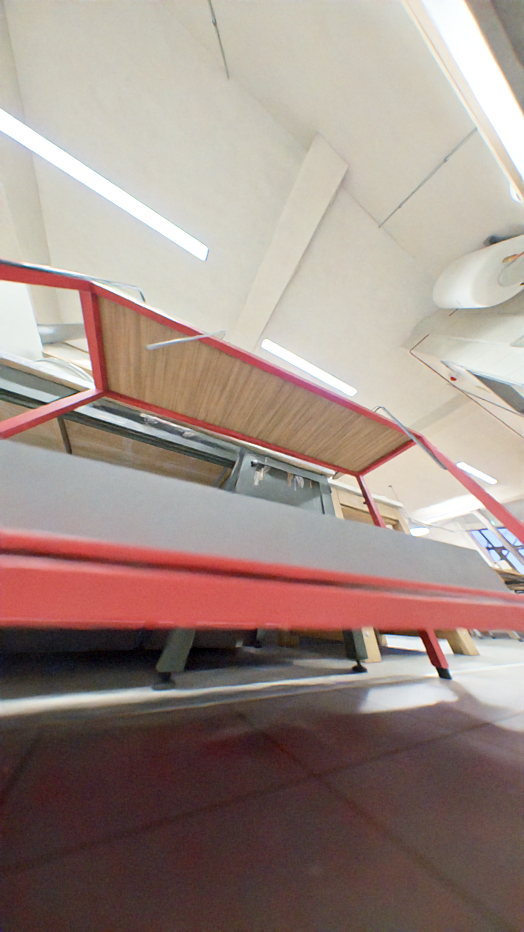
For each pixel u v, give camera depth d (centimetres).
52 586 8.3
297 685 36.8
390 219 164.0
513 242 107.7
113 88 134.3
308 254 193.3
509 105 30.7
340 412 71.6
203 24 112.1
